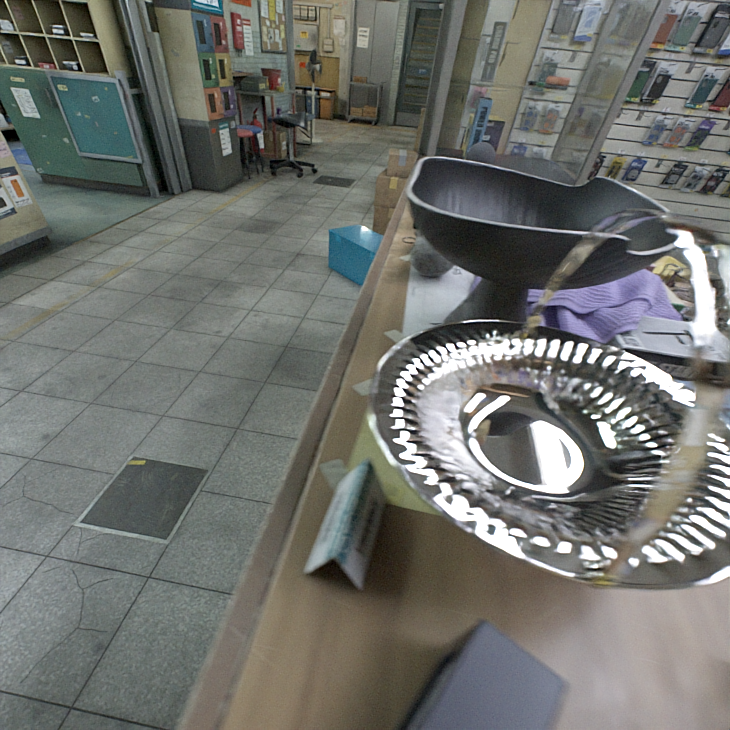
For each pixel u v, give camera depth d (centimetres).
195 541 113.6
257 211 341.4
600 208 42.8
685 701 20.9
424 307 51.8
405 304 52.1
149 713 84.0
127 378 164.5
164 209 327.0
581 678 21.3
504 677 15.5
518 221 46.3
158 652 92.5
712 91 222.7
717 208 263.9
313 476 30.0
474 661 15.9
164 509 120.4
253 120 450.6
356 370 40.4
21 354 170.9
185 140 348.7
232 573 107.6
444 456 22.2
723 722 20.3
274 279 244.7
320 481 29.7
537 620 23.4
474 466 25.2
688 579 16.7
